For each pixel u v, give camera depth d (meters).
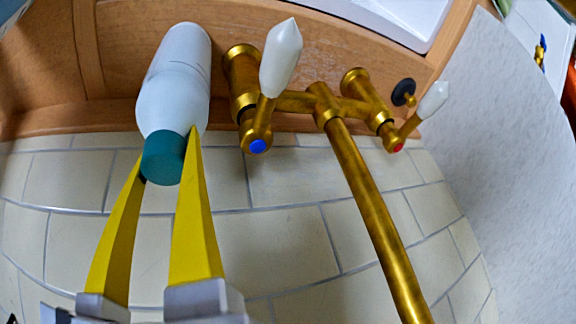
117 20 0.159
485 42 0.229
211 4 0.187
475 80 0.267
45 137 0.153
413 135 0.382
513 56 0.175
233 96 0.190
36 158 0.132
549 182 0.114
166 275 0.139
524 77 0.160
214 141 0.237
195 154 0.109
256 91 0.186
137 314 0.112
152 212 0.166
